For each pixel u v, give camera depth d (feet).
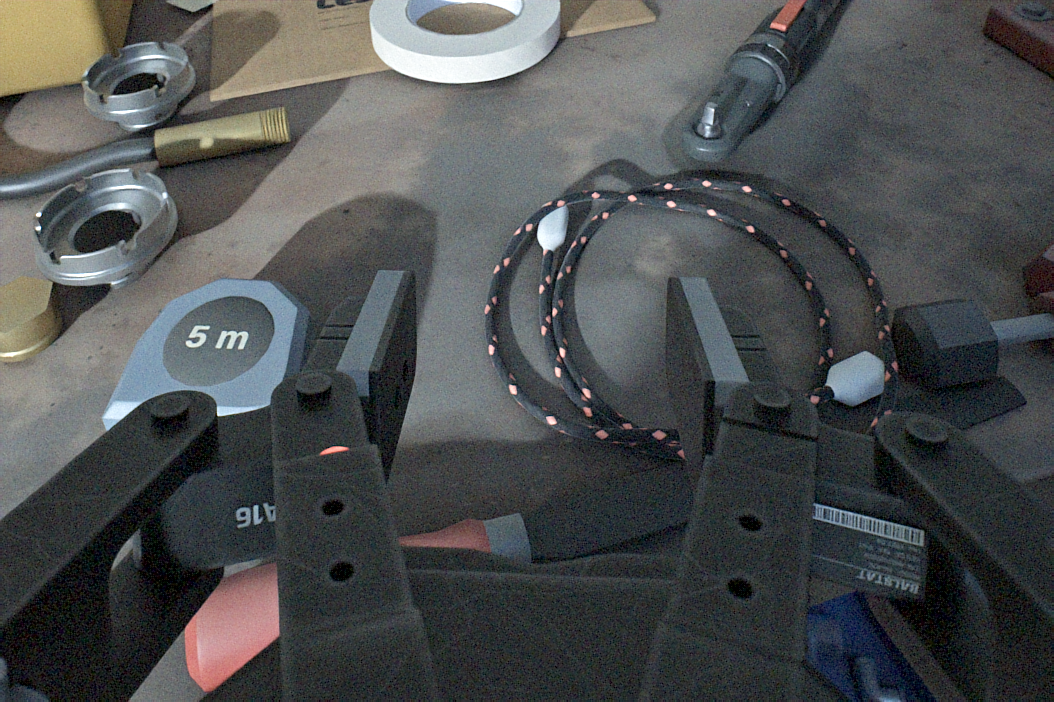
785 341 1.168
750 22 1.914
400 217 1.410
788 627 0.251
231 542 0.374
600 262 1.306
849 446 0.383
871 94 1.658
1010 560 0.297
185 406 0.377
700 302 0.488
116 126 1.664
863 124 1.577
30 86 1.715
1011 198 1.393
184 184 1.504
